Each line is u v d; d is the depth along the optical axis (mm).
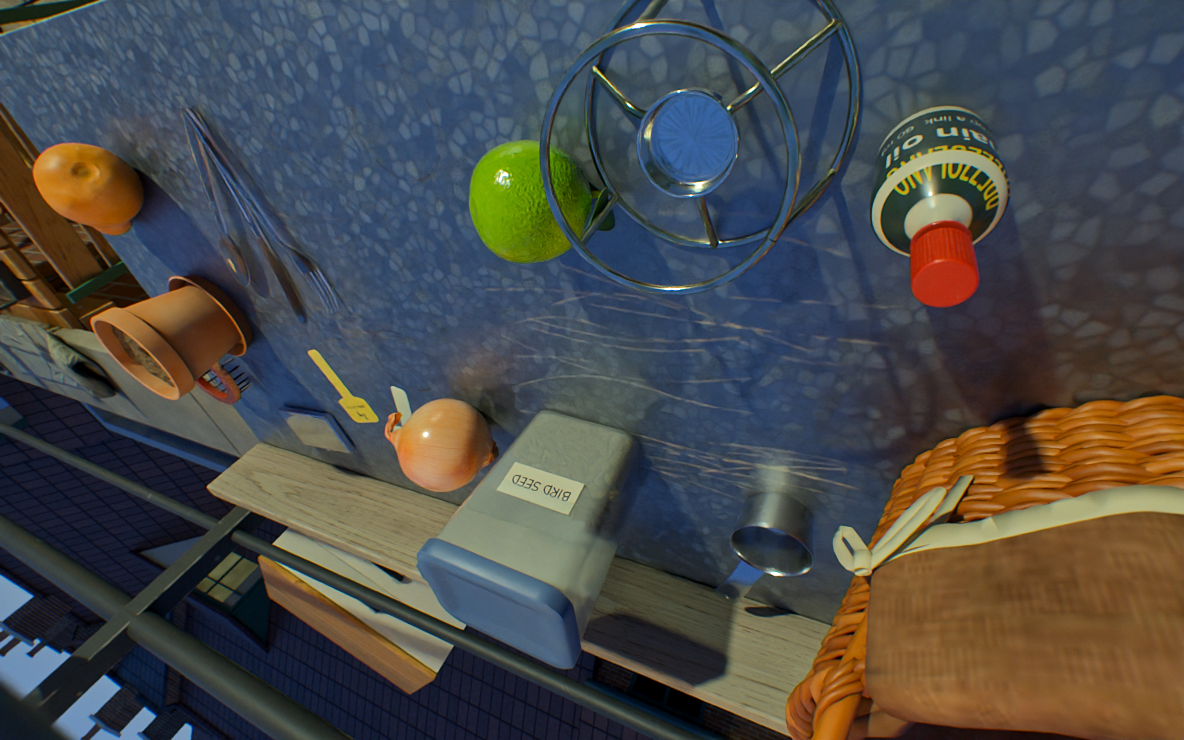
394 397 511
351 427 598
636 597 479
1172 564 142
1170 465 190
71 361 1168
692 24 152
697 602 466
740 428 341
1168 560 143
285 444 726
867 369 276
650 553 487
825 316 267
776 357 295
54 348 1165
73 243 914
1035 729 144
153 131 413
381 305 426
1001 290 225
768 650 425
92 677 752
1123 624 138
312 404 605
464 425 416
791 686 402
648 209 273
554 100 183
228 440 1157
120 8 346
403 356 459
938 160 161
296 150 358
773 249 257
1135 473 195
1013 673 146
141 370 535
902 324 253
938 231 145
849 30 194
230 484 698
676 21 153
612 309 325
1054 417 243
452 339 414
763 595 449
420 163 318
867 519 342
